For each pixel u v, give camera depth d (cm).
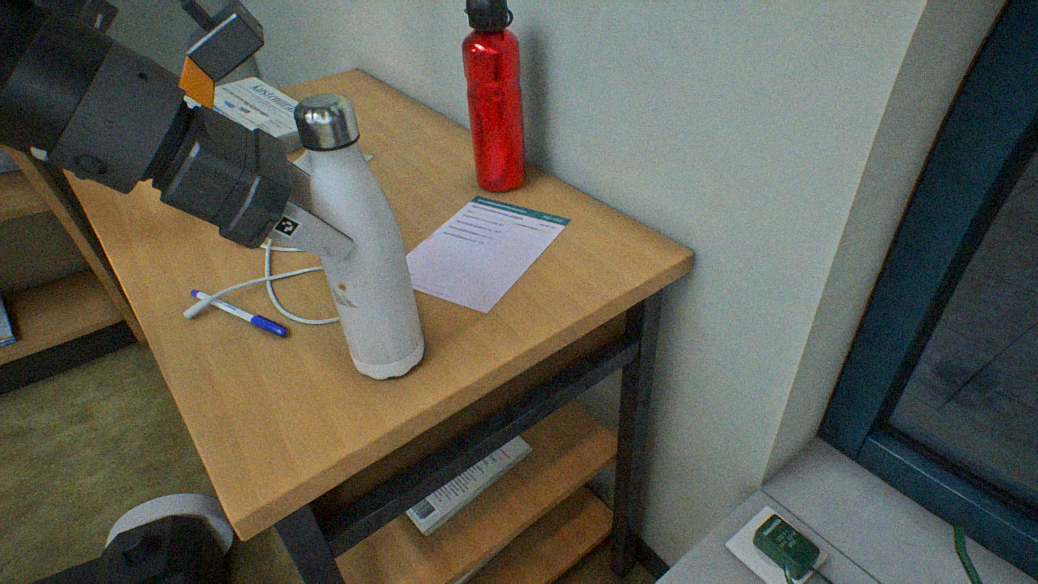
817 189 57.8
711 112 63.5
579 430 102.8
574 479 95.6
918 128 56.5
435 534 89.8
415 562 86.8
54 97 36.4
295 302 69.3
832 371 78.2
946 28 49.6
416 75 111.4
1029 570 74.0
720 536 78.1
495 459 97.8
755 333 71.7
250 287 71.9
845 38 50.4
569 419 104.7
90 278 186.0
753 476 83.3
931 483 77.6
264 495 50.1
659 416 95.2
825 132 54.9
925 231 64.8
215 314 68.4
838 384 82.0
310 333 65.1
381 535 90.2
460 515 91.9
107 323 171.3
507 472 97.2
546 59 80.7
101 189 92.4
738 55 58.4
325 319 66.1
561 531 112.8
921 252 66.1
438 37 99.8
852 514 79.6
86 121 37.4
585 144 81.5
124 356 176.4
